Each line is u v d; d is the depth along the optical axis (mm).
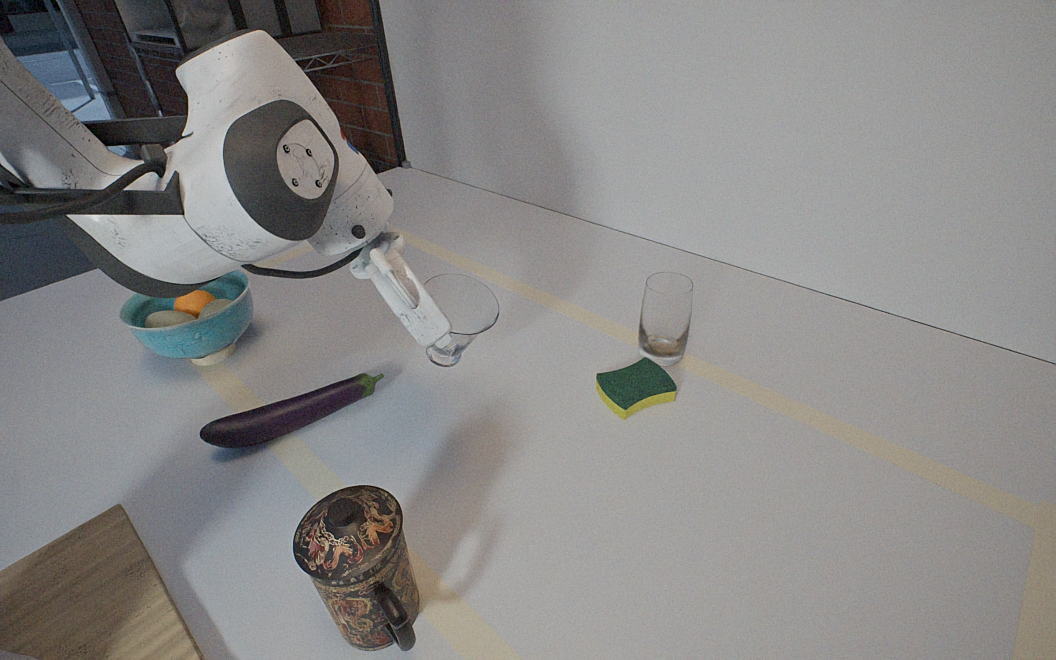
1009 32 619
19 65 332
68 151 353
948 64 667
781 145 842
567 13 994
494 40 1141
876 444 630
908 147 732
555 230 1158
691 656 454
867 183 785
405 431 688
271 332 891
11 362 860
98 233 370
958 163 703
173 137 397
